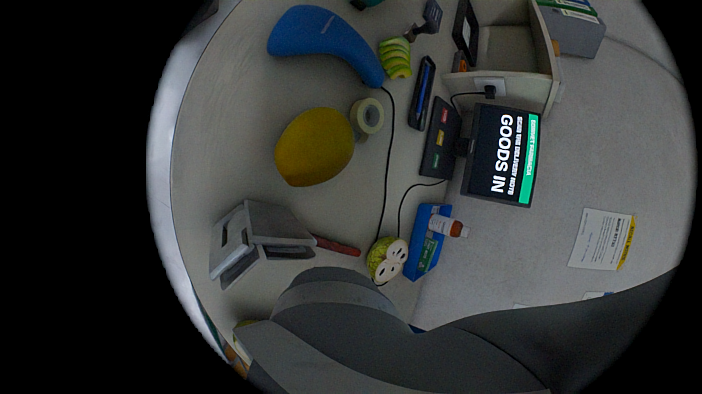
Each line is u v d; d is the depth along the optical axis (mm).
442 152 457
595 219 332
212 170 73
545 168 460
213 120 67
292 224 123
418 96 360
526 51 510
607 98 332
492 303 451
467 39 588
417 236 422
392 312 57
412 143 376
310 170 123
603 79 335
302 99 157
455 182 612
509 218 496
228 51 55
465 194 455
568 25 270
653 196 170
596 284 261
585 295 271
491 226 521
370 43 219
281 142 113
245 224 78
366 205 283
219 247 51
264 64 102
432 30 253
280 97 132
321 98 179
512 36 545
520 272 436
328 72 177
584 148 390
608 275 240
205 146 63
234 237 63
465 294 509
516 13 464
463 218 574
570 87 425
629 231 230
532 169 401
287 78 132
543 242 421
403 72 277
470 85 440
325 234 213
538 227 441
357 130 236
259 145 122
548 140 464
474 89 456
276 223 106
